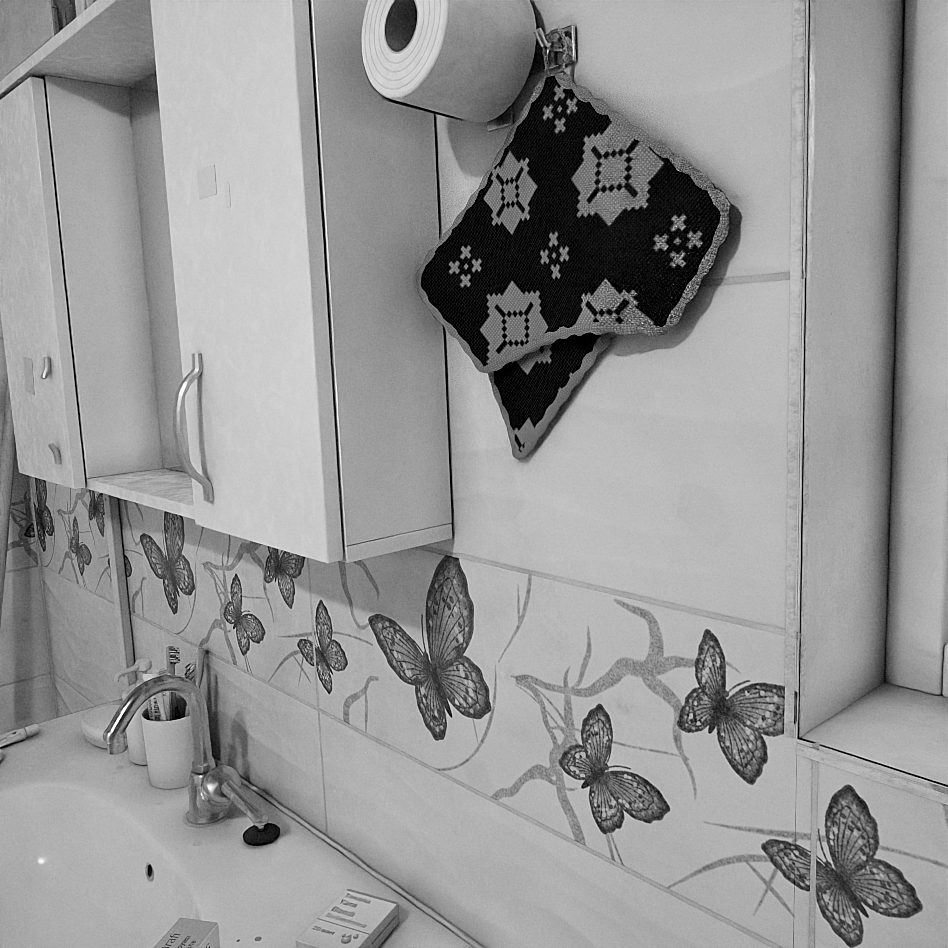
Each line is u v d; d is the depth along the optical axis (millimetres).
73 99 1251
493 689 892
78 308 1280
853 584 687
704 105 637
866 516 692
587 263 693
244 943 981
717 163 635
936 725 659
